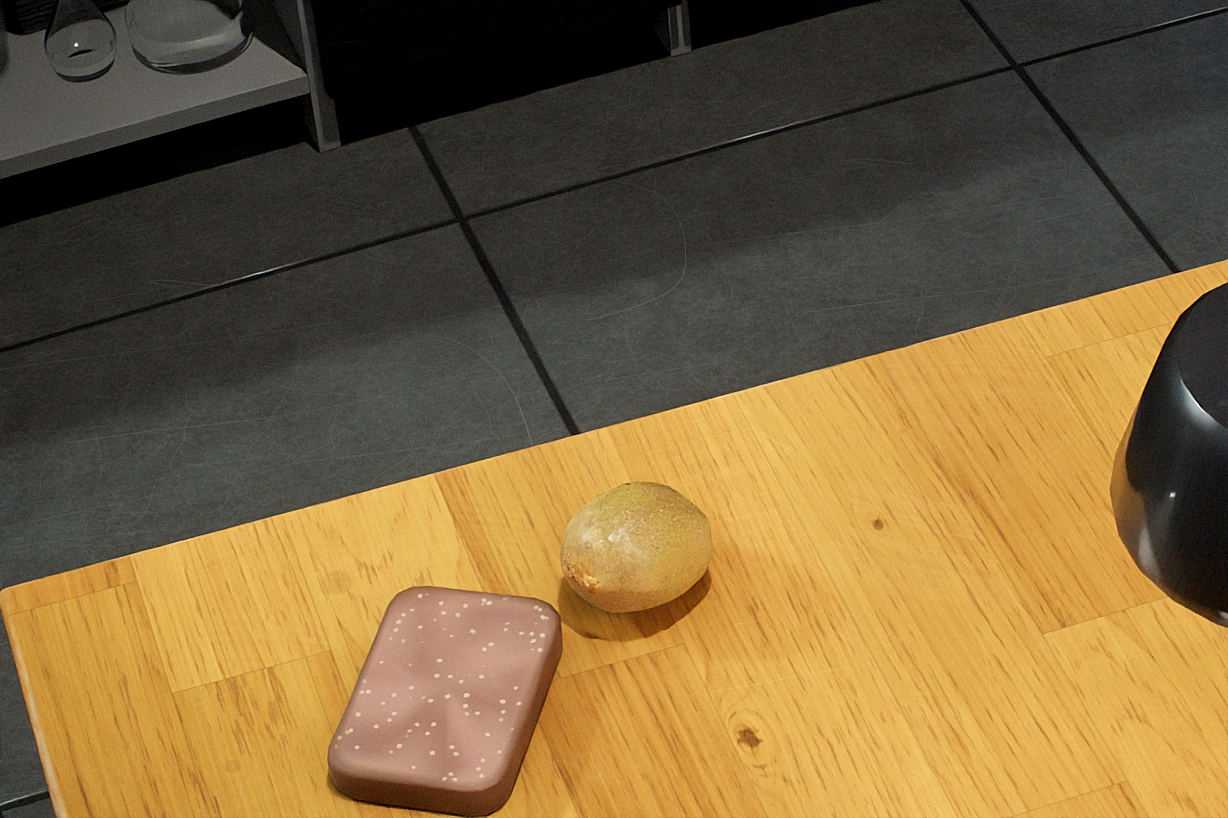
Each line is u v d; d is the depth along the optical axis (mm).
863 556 1228
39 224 2636
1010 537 1229
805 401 1293
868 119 2660
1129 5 2754
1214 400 863
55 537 2363
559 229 2583
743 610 1211
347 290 2546
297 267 2573
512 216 2599
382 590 1232
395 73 2632
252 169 2668
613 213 2593
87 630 1226
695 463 1271
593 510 1195
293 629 1220
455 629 1194
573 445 1284
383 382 2463
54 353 2515
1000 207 2566
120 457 2422
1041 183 2584
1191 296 1323
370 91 2713
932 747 1155
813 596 1214
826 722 1167
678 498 1203
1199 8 2745
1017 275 2504
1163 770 1139
